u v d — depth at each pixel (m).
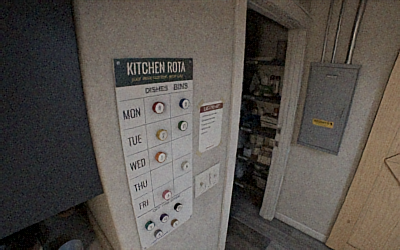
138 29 0.435
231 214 2.170
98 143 0.437
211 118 0.740
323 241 1.730
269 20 2.155
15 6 0.288
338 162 1.506
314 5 1.352
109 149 0.460
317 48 1.422
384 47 1.136
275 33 2.150
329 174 1.580
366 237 1.435
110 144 0.459
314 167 1.669
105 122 0.436
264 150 2.367
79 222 0.905
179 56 0.551
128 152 0.495
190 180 0.727
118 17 0.392
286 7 0.988
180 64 0.552
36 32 0.314
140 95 0.481
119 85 0.431
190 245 0.875
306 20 1.312
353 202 1.436
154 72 0.494
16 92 0.314
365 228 1.426
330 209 1.631
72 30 0.355
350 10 1.209
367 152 1.298
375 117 1.220
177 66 0.545
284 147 1.749
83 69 0.377
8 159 0.327
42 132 0.360
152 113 0.523
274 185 1.917
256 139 2.570
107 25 0.380
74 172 0.429
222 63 0.708
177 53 0.543
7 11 0.283
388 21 1.098
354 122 1.358
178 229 0.765
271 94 2.161
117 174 0.493
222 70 0.719
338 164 1.509
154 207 0.617
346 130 1.411
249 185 2.509
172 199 0.676
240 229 1.950
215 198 0.932
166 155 0.601
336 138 1.398
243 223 2.032
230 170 0.935
